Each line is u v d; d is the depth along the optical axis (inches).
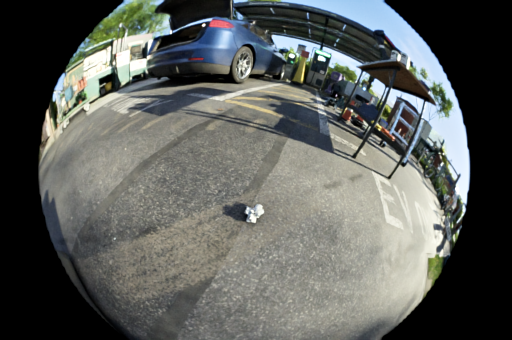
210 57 44.68
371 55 93.20
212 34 35.92
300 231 13.77
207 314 5.98
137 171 15.33
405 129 113.98
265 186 17.86
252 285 8.99
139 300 4.37
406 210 18.10
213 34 36.10
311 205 16.67
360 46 89.22
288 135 29.62
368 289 7.26
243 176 18.50
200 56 42.40
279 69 129.20
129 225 9.87
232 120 30.64
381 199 19.57
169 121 26.93
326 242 12.90
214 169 18.52
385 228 14.42
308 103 63.98
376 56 83.69
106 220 8.74
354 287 8.09
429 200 25.29
